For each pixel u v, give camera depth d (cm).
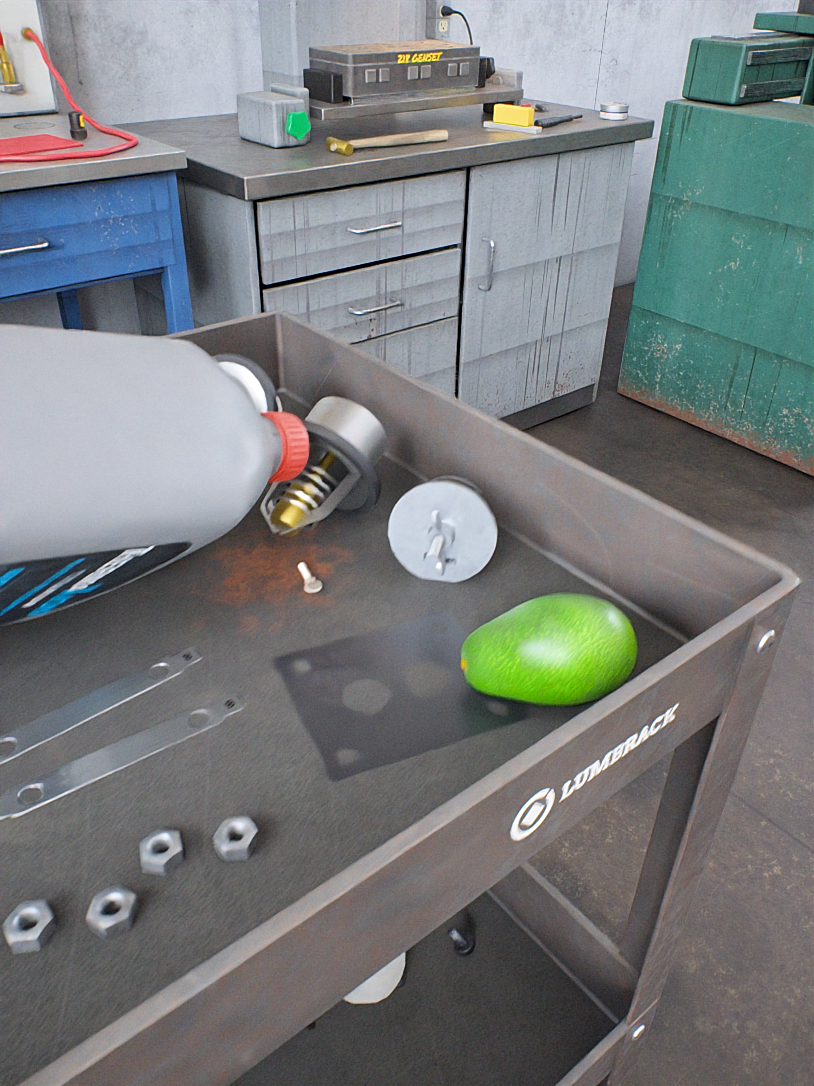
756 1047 117.4
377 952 32.7
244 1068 30.2
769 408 246.9
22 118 180.9
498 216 216.9
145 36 219.0
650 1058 116.0
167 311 173.5
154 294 225.4
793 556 213.6
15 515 35.3
